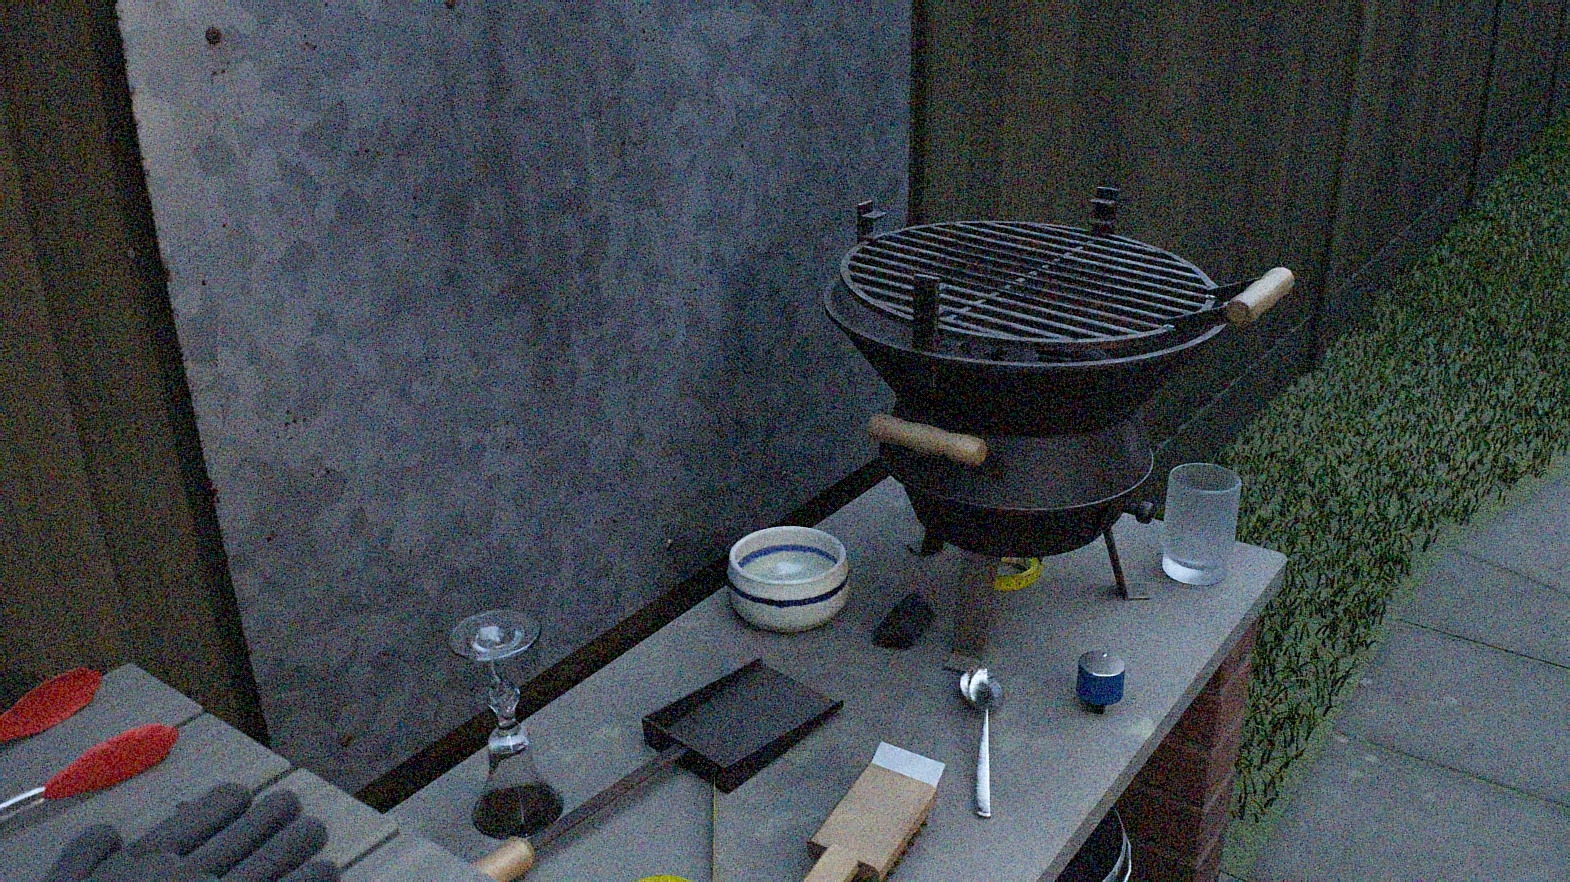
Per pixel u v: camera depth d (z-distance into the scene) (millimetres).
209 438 853
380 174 913
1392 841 1725
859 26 1335
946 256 1228
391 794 1092
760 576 1340
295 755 971
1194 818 1458
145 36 754
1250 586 1349
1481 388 3105
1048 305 1127
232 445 868
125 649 861
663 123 1133
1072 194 1916
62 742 760
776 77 1245
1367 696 2019
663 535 1269
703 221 1207
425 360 983
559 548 1152
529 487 1104
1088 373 1044
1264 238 2739
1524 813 1763
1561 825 1737
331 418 928
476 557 1074
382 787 1083
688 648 1258
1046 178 1832
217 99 802
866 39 1350
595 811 1018
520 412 1075
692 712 1158
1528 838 1717
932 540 1404
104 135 774
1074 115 1862
